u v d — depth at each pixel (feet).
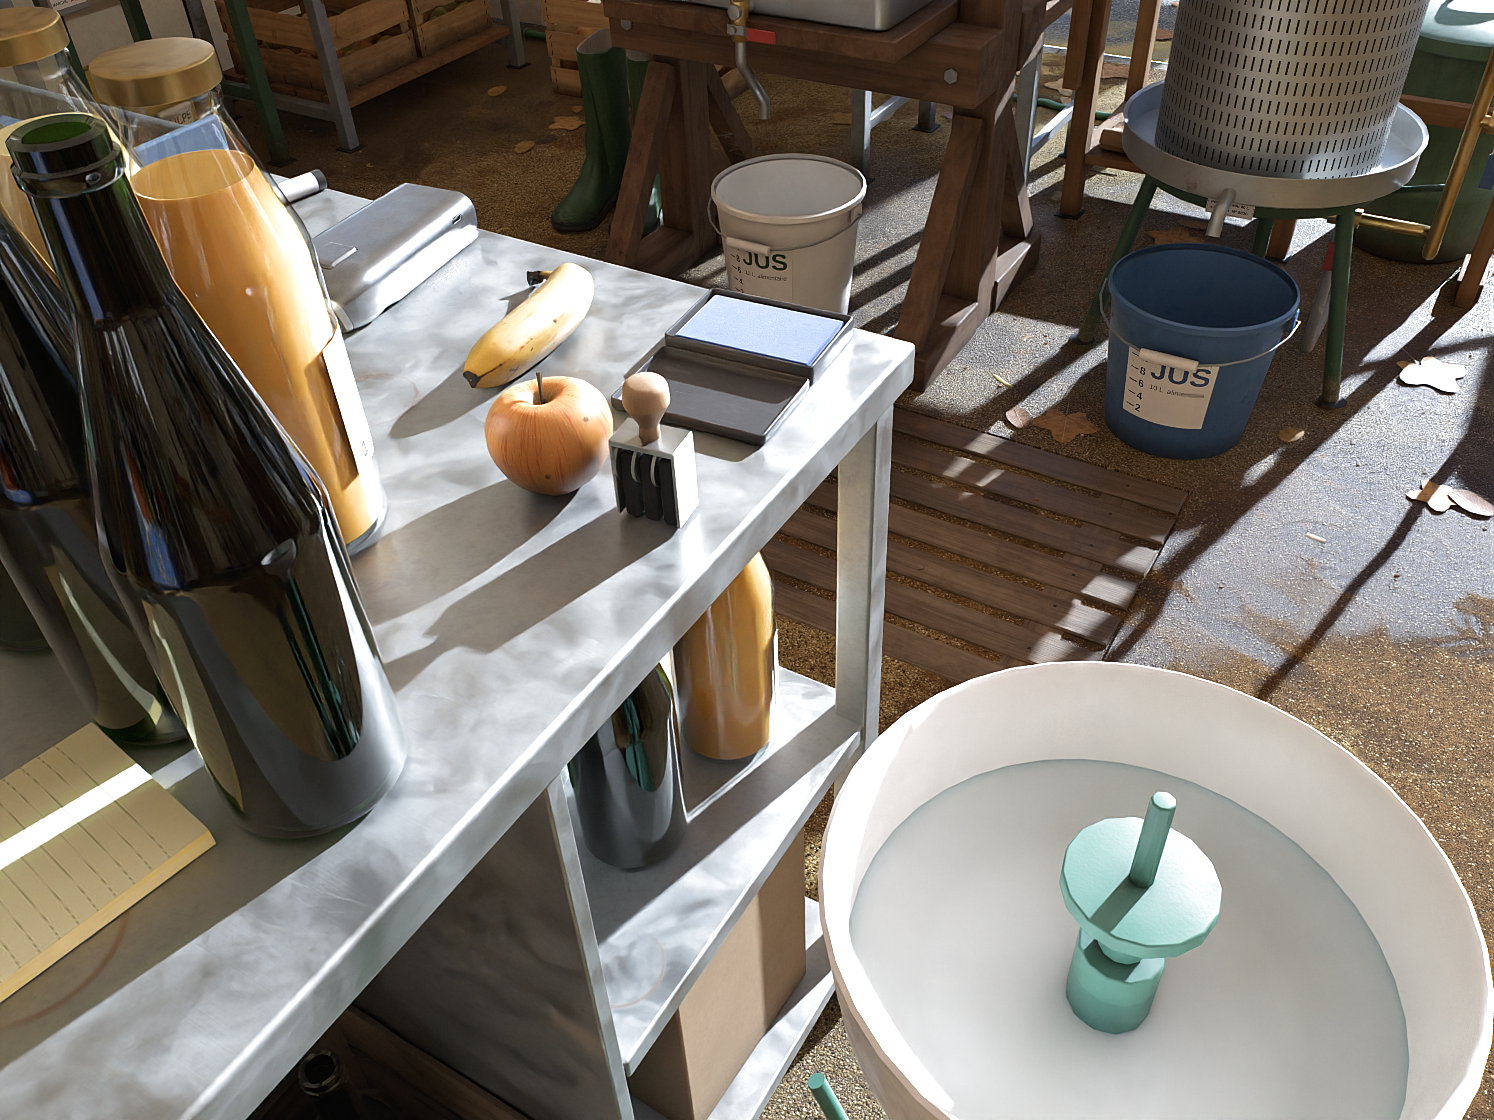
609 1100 2.756
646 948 2.934
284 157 10.484
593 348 2.778
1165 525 6.422
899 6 6.417
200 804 1.822
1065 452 6.941
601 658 2.024
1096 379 7.500
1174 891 1.378
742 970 3.549
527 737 1.899
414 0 10.978
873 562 3.064
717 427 2.480
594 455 2.273
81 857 1.716
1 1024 1.563
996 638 5.832
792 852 3.572
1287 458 6.822
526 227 9.399
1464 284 7.886
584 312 2.804
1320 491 6.589
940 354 7.489
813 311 2.777
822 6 6.465
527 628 2.085
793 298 7.775
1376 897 1.528
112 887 1.676
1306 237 8.808
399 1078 3.583
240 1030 1.545
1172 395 6.560
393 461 2.472
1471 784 5.080
